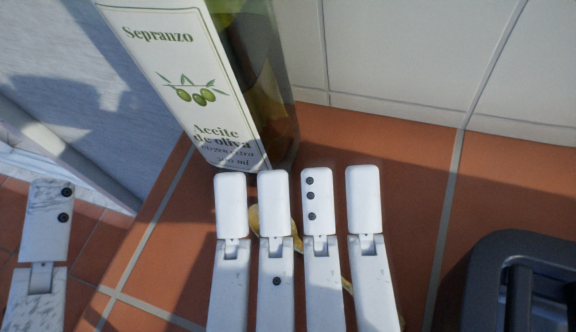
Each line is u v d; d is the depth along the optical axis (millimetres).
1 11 383
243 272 156
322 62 257
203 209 278
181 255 264
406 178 259
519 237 152
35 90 546
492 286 145
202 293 248
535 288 150
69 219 134
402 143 273
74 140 708
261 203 161
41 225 128
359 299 144
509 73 212
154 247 271
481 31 196
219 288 152
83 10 328
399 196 254
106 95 471
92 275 1240
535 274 153
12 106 633
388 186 259
